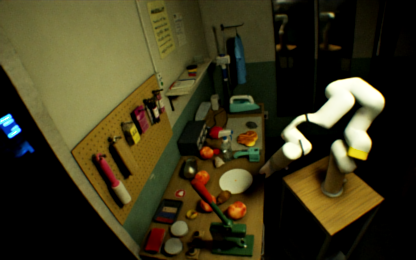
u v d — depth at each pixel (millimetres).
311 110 2523
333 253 1289
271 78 2431
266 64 2351
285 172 2390
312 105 2484
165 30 1358
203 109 1893
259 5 2008
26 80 485
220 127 1642
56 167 618
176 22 1536
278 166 888
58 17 581
